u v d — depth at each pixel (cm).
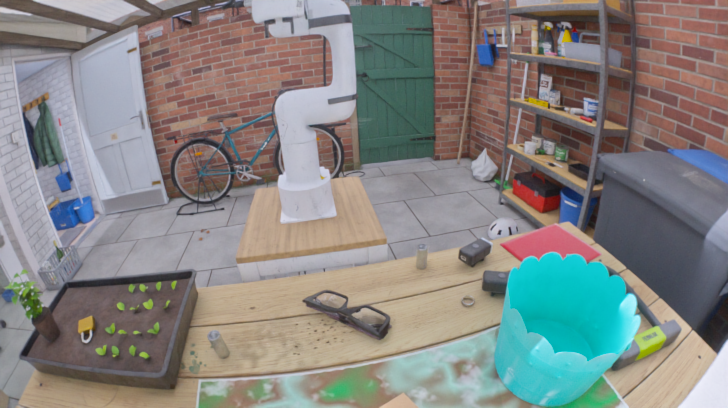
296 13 37.2
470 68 303.1
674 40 87.4
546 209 213.4
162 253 215.0
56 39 162.5
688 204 41.2
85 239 237.8
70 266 185.3
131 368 32.1
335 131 325.2
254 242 64.3
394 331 45.9
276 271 62.6
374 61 302.3
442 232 224.1
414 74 313.7
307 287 56.2
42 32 142.2
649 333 31.3
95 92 229.1
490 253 61.7
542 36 198.2
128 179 279.0
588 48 131.9
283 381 37.9
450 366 38.8
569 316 40.6
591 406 27.6
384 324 45.6
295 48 278.8
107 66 221.7
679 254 44.9
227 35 257.2
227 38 258.8
